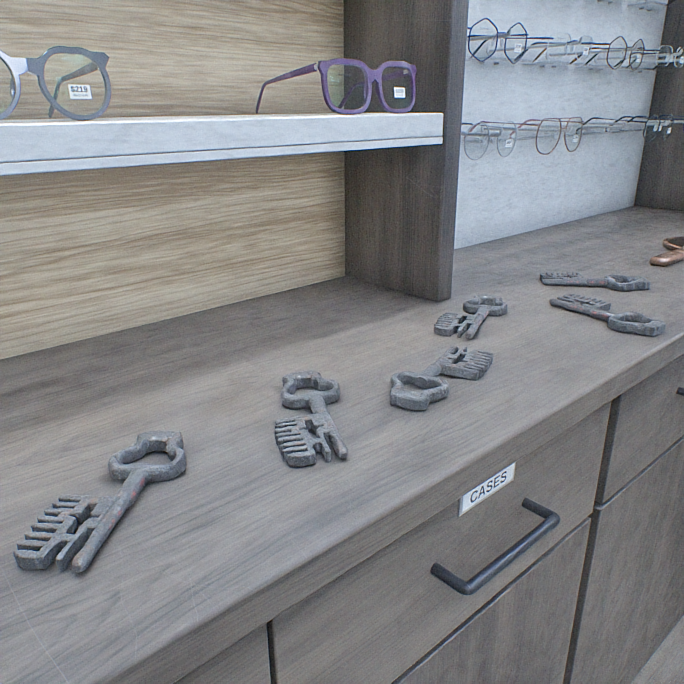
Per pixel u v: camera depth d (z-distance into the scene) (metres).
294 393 0.536
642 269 0.925
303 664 0.401
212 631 0.309
